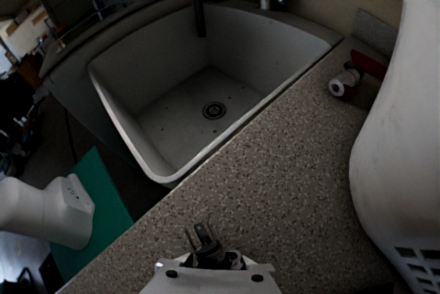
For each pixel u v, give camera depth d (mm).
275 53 474
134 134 334
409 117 54
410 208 57
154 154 392
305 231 142
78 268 275
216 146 218
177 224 159
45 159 1369
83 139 1396
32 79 2173
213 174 179
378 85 219
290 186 164
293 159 177
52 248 296
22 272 685
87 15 660
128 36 444
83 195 358
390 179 78
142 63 551
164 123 639
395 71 65
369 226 114
